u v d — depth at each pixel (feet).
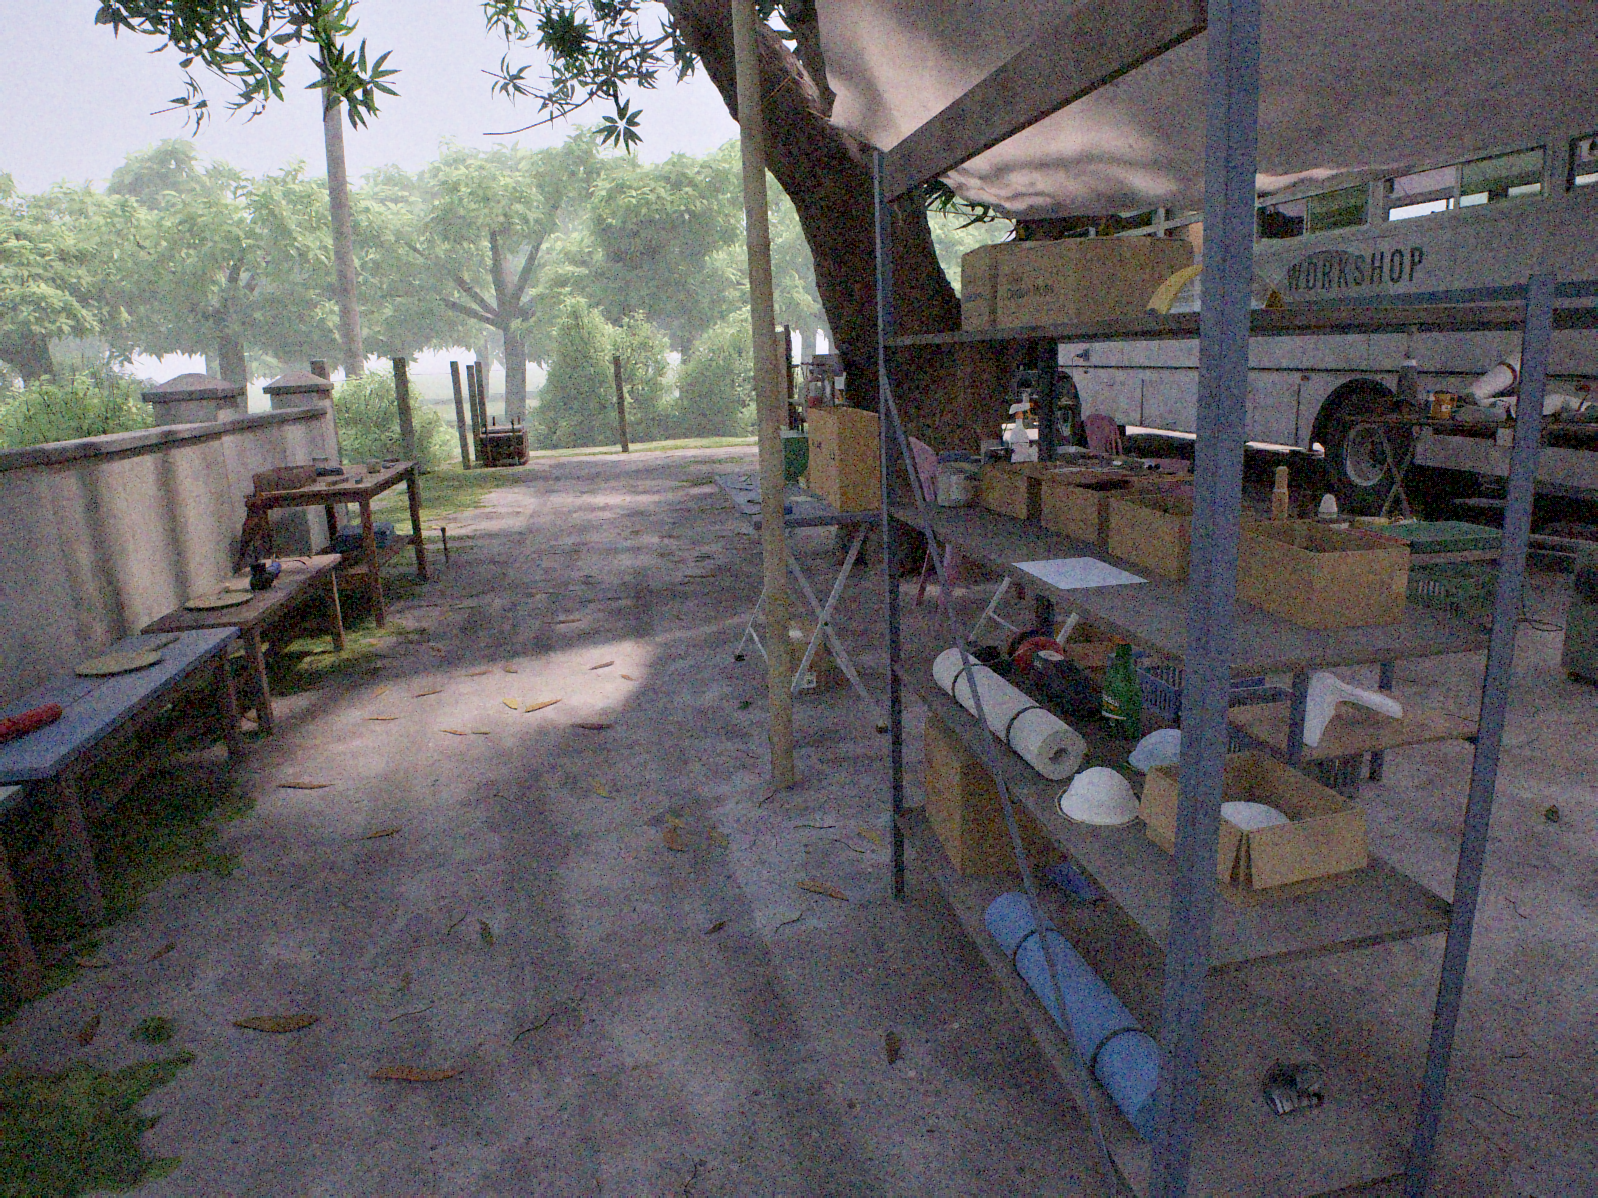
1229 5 2.707
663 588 18.397
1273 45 8.186
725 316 67.394
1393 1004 6.038
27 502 10.049
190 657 9.705
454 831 9.009
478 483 36.975
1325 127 10.229
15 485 9.853
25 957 6.567
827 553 20.964
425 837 8.909
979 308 5.836
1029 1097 5.473
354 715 12.207
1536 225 17.359
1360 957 6.536
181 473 13.922
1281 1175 3.950
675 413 53.844
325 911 7.702
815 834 8.694
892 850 7.497
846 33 10.750
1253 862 3.720
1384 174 13.805
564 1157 5.178
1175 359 29.754
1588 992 5.986
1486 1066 5.440
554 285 62.430
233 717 10.679
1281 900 3.844
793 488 12.025
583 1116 5.472
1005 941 5.389
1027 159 13.035
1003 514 6.286
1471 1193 4.602
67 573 10.746
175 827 9.252
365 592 19.123
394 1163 5.154
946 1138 5.209
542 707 12.236
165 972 6.920
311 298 65.517
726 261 68.970
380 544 18.575
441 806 9.542
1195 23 2.895
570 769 10.318
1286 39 7.926
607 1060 5.926
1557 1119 5.003
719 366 54.593
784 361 34.310
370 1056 6.008
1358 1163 3.975
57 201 63.609
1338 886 3.910
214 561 14.861
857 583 18.116
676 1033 6.152
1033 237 19.428
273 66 29.443
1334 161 11.653
